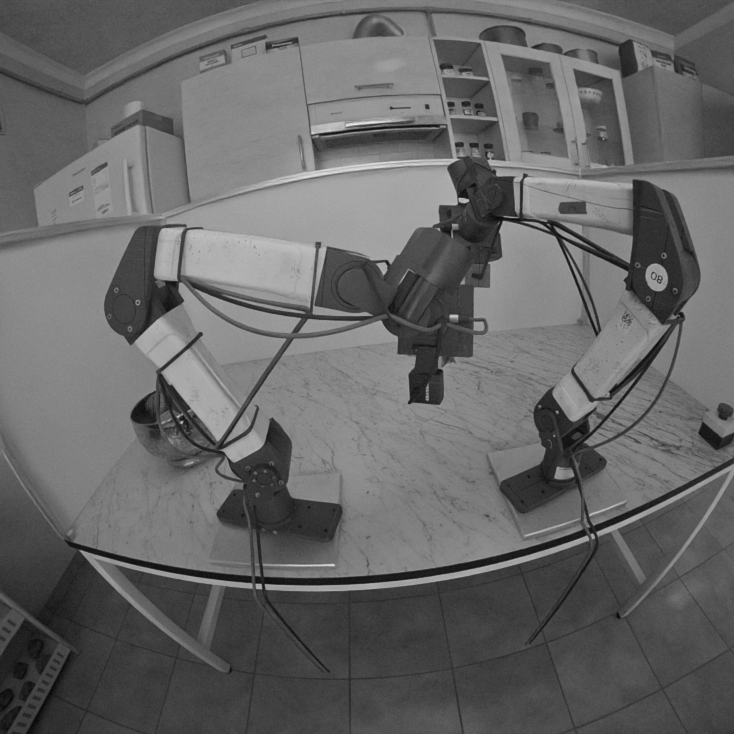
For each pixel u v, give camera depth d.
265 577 0.399
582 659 0.633
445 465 0.572
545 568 1.033
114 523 0.480
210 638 0.756
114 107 1.217
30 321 0.423
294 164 1.256
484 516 0.452
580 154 1.188
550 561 1.055
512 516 0.439
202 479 0.604
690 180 0.422
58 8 0.535
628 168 0.612
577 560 1.012
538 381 0.780
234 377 1.053
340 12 1.060
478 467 0.552
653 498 0.372
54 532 1.026
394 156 1.524
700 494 1.002
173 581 1.145
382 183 0.928
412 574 0.393
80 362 0.581
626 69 0.958
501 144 1.223
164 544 0.446
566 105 1.072
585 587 0.887
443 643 0.855
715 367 0.474
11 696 0.420
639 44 0.831
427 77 1.070
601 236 0.877
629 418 0.569
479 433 0.638
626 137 1.101
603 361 0.327
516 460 0.529
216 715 0.605
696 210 0.437
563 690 0.563
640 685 0.469
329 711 0.654
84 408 0.581
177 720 0.560
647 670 0.498
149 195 0.982
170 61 1.139
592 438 0.548
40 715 0.434
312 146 1.240
